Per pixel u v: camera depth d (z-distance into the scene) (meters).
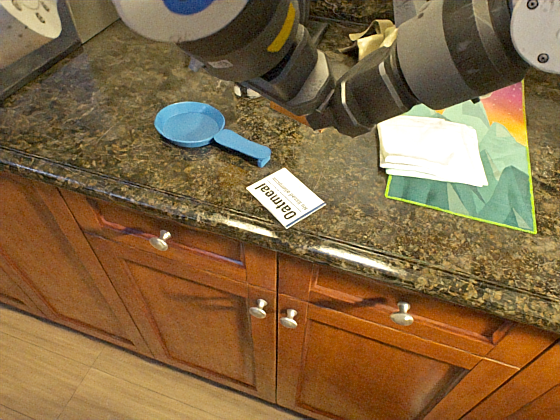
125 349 1.325
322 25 0.882
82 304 1.079
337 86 0.378
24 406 1.205
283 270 0.613
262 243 0.525
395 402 0.858
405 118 0.668
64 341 1.339
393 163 0.580
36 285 1.092
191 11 0.187
